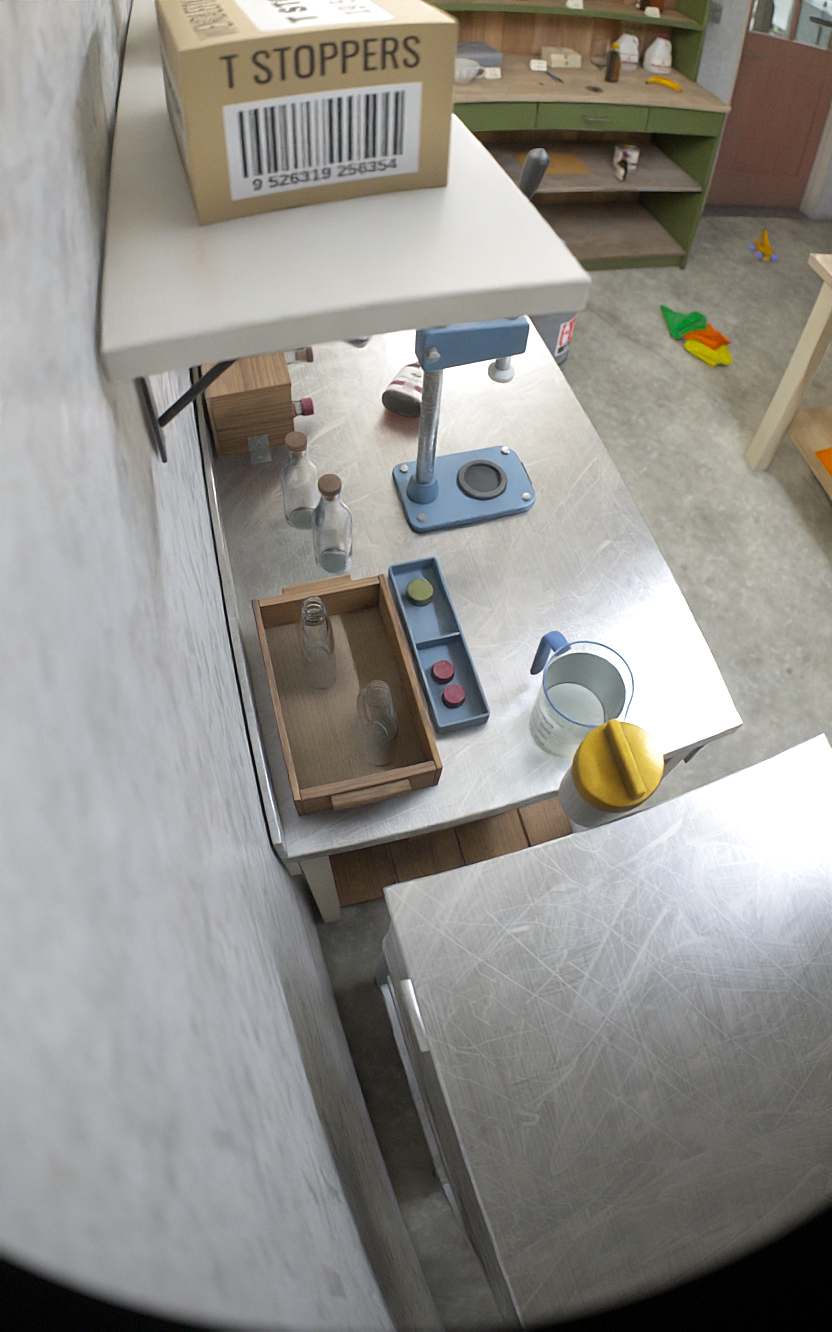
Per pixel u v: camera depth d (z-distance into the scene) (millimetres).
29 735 155
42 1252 57
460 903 509
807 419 2390
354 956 1598
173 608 485
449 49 357
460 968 477
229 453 1335
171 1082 163
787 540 2342
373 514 1263
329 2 369
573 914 500
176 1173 129
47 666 183
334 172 402
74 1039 116
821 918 474
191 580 654
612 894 508
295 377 1459
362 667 1088
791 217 3746
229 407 1251
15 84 212
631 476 2501
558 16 2597
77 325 307
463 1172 452
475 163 453
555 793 989
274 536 1235
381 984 1400
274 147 378
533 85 2478
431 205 417
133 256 387
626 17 2432
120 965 165
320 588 1092
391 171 413
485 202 421
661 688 1071
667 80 2600
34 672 171
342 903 1488
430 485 1236
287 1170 258
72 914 145
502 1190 359
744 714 1969
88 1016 129
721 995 446
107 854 190
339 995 1535
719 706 1049
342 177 407
